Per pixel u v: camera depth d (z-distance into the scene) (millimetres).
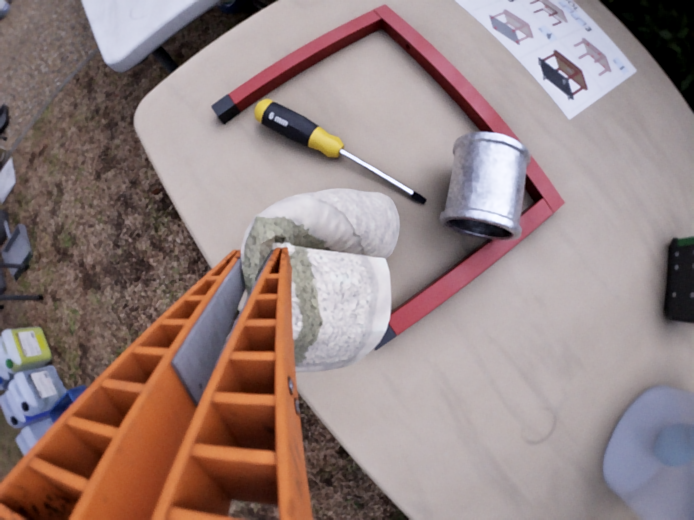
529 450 283
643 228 293
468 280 286
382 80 330
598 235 298
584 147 307
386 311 122
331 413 303
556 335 293
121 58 371
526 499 276
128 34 373
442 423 294
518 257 303
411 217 315
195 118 343
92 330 1111
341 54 337
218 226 328
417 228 313
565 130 310
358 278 116
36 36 1383
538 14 326
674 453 215
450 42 330
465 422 293
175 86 351
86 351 1110
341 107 330
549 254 301
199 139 340
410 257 312
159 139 345
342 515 980
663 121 300
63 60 1300
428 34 332
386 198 283
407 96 326
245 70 345
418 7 337
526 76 319
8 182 1229
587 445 276
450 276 288
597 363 285
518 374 293
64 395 974
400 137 323
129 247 1130
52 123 1247
